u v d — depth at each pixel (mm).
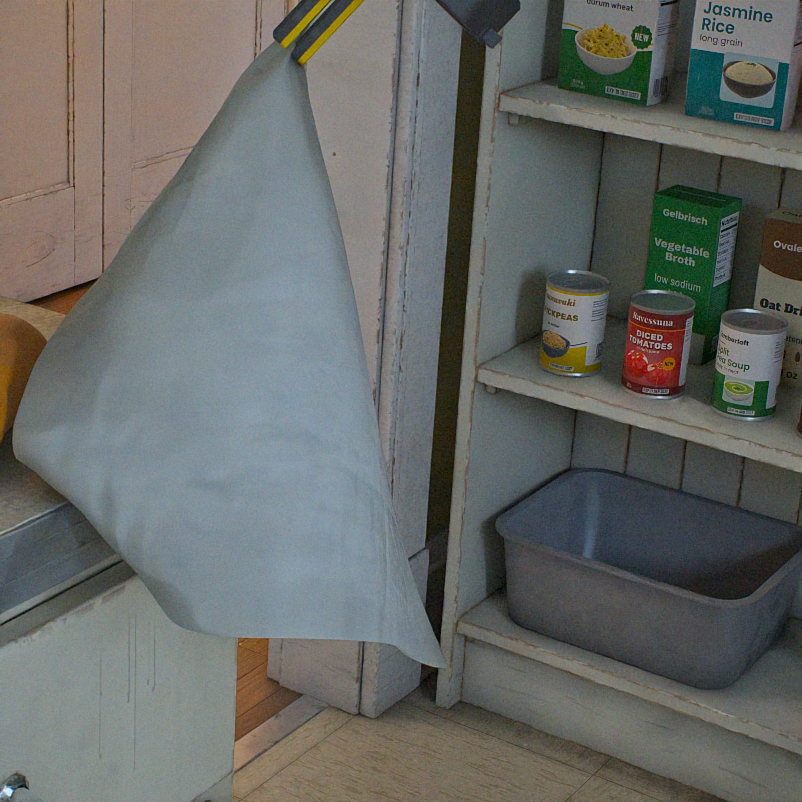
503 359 2322
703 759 2309
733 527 2467
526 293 2358
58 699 895
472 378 2298
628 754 2367
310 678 2462
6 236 3692
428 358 2324
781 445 2120
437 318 2318
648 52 2132
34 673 875
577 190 2407
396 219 2196
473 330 2278
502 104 2174
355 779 2302
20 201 3705
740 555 2469
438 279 2296
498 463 2410
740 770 2285
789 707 2265
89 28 3744
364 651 2406
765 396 2174
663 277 2336
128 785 963
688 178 2384
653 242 2331
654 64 2138
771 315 2200
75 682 903
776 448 2111
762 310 2206
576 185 2401
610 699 2359
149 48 3924
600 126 2115
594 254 2486
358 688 2426
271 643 2489
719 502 2483
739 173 2345
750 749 2269
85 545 845
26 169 3702
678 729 2316
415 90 2144
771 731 2216
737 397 2173
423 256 2252
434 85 2176
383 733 2403
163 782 989
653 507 2523
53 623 879
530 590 2373
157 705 967
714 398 2199
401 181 2178
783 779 2256
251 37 4208
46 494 838
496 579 2491
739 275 2383
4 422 835
